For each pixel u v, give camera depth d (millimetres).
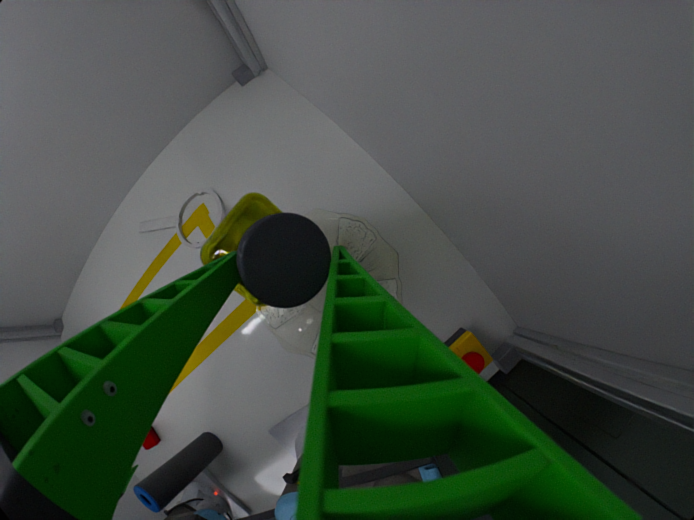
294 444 405
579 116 94
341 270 90
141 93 352
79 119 264
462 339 373
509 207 227
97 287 504
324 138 481
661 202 67
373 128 363
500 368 387
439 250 440
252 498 410
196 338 69
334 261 89
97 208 458
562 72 83
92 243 509
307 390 433
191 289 70
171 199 501
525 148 155
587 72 69
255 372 444
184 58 365
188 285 74
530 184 177
